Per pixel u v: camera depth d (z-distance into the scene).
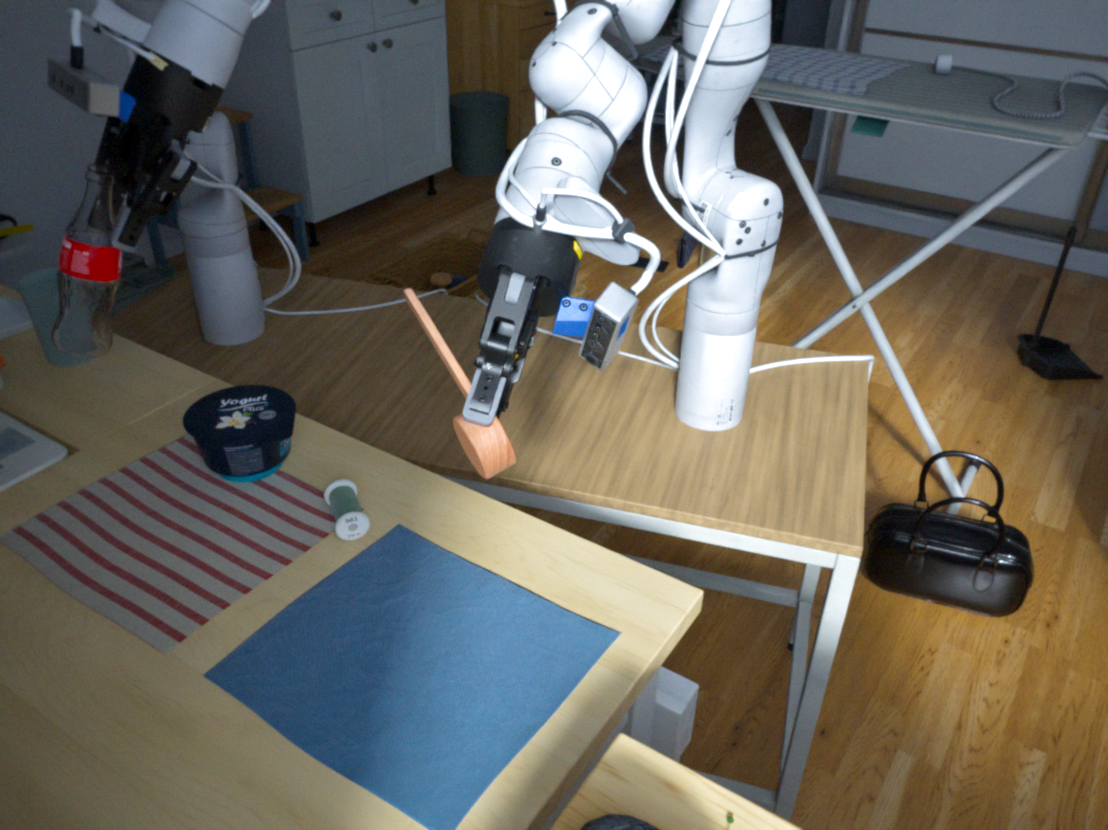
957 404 2.446
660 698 0.857
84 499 0.880
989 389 2.513
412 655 0.725
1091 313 2.908
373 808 0.614
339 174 3.181
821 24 5.503
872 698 1.627
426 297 1.541
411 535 0.843
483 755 0.648
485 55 3.909
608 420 1.238
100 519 0.857
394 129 3.327
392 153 3.358
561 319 0.701
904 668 1.686
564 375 1.335
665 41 2.023
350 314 1.485
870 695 1.633
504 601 0.775
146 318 1.464
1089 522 2.043
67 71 0.768
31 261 2.774
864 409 1.270
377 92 3.198
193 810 0.611
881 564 1.808
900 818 1.433
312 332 1.433
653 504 1.089
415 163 3.480
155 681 0.701
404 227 3.421
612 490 1.111
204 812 0.610
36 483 0.902
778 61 1.871
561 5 0.812
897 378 2.029
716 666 1.683
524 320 0.680
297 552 0.822
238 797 0.620
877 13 3.194
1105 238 3.076
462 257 2.854
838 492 1.114
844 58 1.901
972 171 3.256
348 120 3.137
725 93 0.985
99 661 0.716
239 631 0.744
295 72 2.876
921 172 3.352
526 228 0.698
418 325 1.457
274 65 2.907
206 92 0.819
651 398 1.286
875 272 3.145
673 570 1.702
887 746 1.544
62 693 0.690
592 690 0.700
